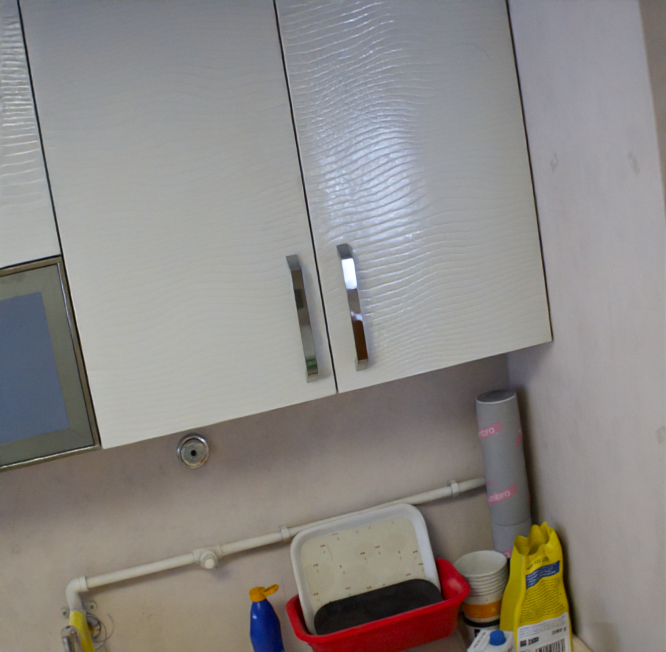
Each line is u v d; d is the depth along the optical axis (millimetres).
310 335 1670
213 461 1969
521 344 1793
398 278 1724
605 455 1673
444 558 2110
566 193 1635
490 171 1737
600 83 1437
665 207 1329
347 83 1660
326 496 2032
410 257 1724
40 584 1921
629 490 1601
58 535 1917
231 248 1653
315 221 1679
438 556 2107
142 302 1631
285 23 1624
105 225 1601
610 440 1642
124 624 1971
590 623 1870
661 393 1434
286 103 1642
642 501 1559
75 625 1823
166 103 1598
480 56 1706
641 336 1466
